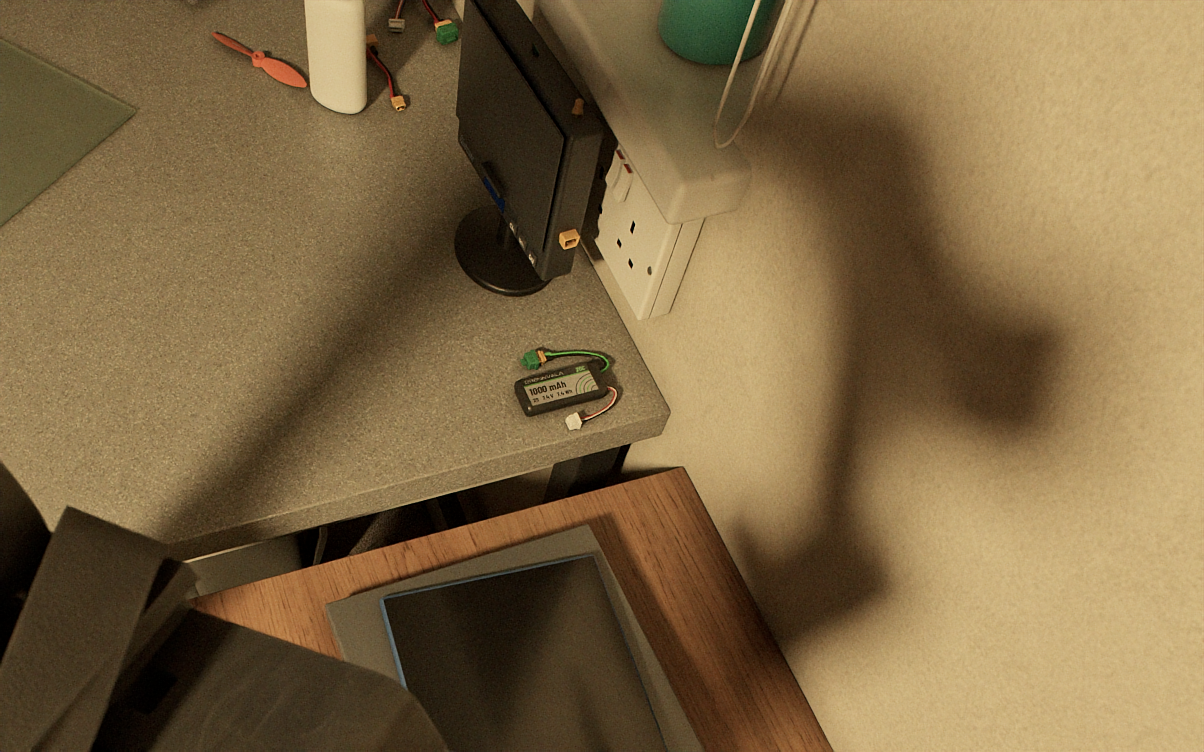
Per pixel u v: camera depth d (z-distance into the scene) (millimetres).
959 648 505
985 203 413
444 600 659
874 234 480
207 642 167
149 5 920
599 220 702
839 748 641
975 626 490
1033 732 472
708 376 667
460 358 753
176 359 755
